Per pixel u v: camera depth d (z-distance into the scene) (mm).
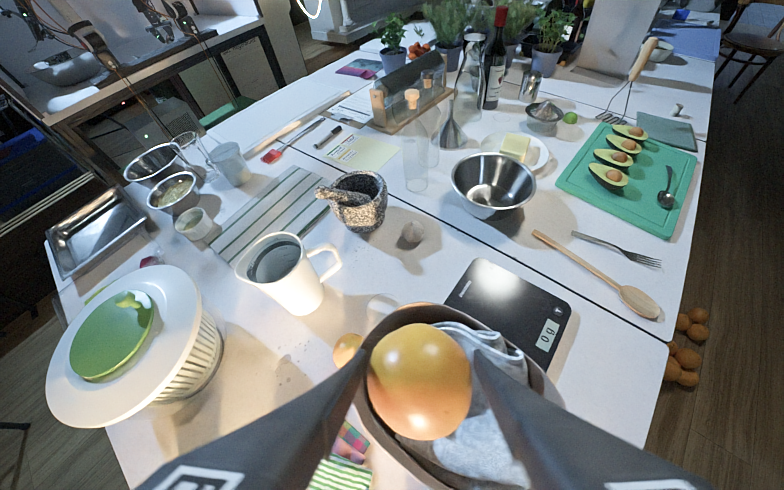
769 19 3374
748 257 1310
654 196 638
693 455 891
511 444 88
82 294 644
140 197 854
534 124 870
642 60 691
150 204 727
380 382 143
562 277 556
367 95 1065
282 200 753
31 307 1521
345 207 581
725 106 2132
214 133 998
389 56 1057
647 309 493
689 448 904
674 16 1416
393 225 673
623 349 464
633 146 690
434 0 4120
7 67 1320
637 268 550
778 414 920
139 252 709
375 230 669
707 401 979
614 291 527
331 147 884
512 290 532
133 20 1643
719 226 1438
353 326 540
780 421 907
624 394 424
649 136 785
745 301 1182
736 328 1119
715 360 1058
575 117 845
